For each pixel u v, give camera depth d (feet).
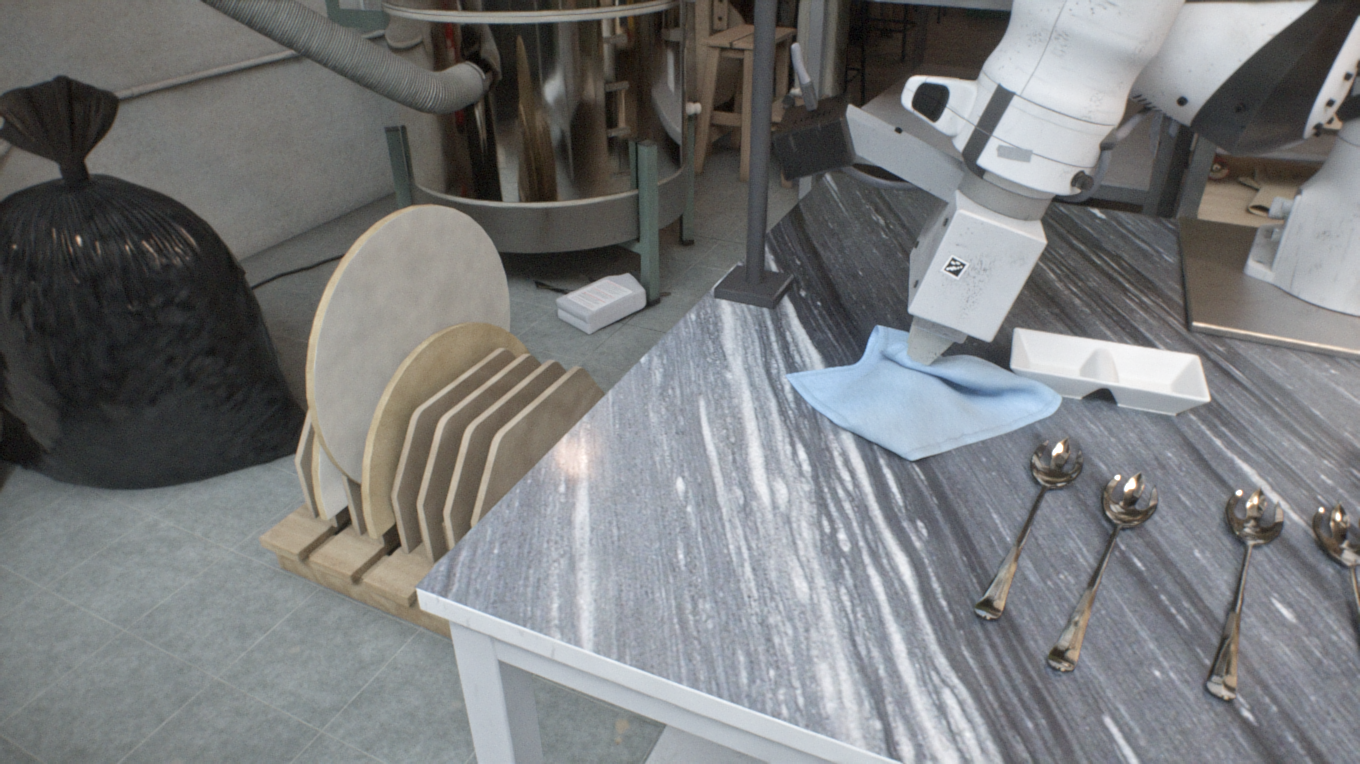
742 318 2.599
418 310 4.735
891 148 1.841
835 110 1.830
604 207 7.337
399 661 4.434
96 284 4.942
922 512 1.828
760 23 2.321
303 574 4.930
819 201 3.478
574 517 1.820
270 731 4.067
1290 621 1.553
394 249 4.460
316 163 9.538
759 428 2.100
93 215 4.883
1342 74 1.581
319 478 4.558
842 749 1.360
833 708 1.407
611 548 1.738
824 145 1.805
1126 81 1.629
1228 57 1.627
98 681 4.307
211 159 8.363
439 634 4.591
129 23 7.344
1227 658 1.472
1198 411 2.154
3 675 4.330
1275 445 2.026
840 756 1.370
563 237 7.346
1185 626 1.547
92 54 7.126
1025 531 1.748
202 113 8.165
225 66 8.204
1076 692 1.427
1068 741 1.347
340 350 4.273
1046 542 1.745
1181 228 3.154
